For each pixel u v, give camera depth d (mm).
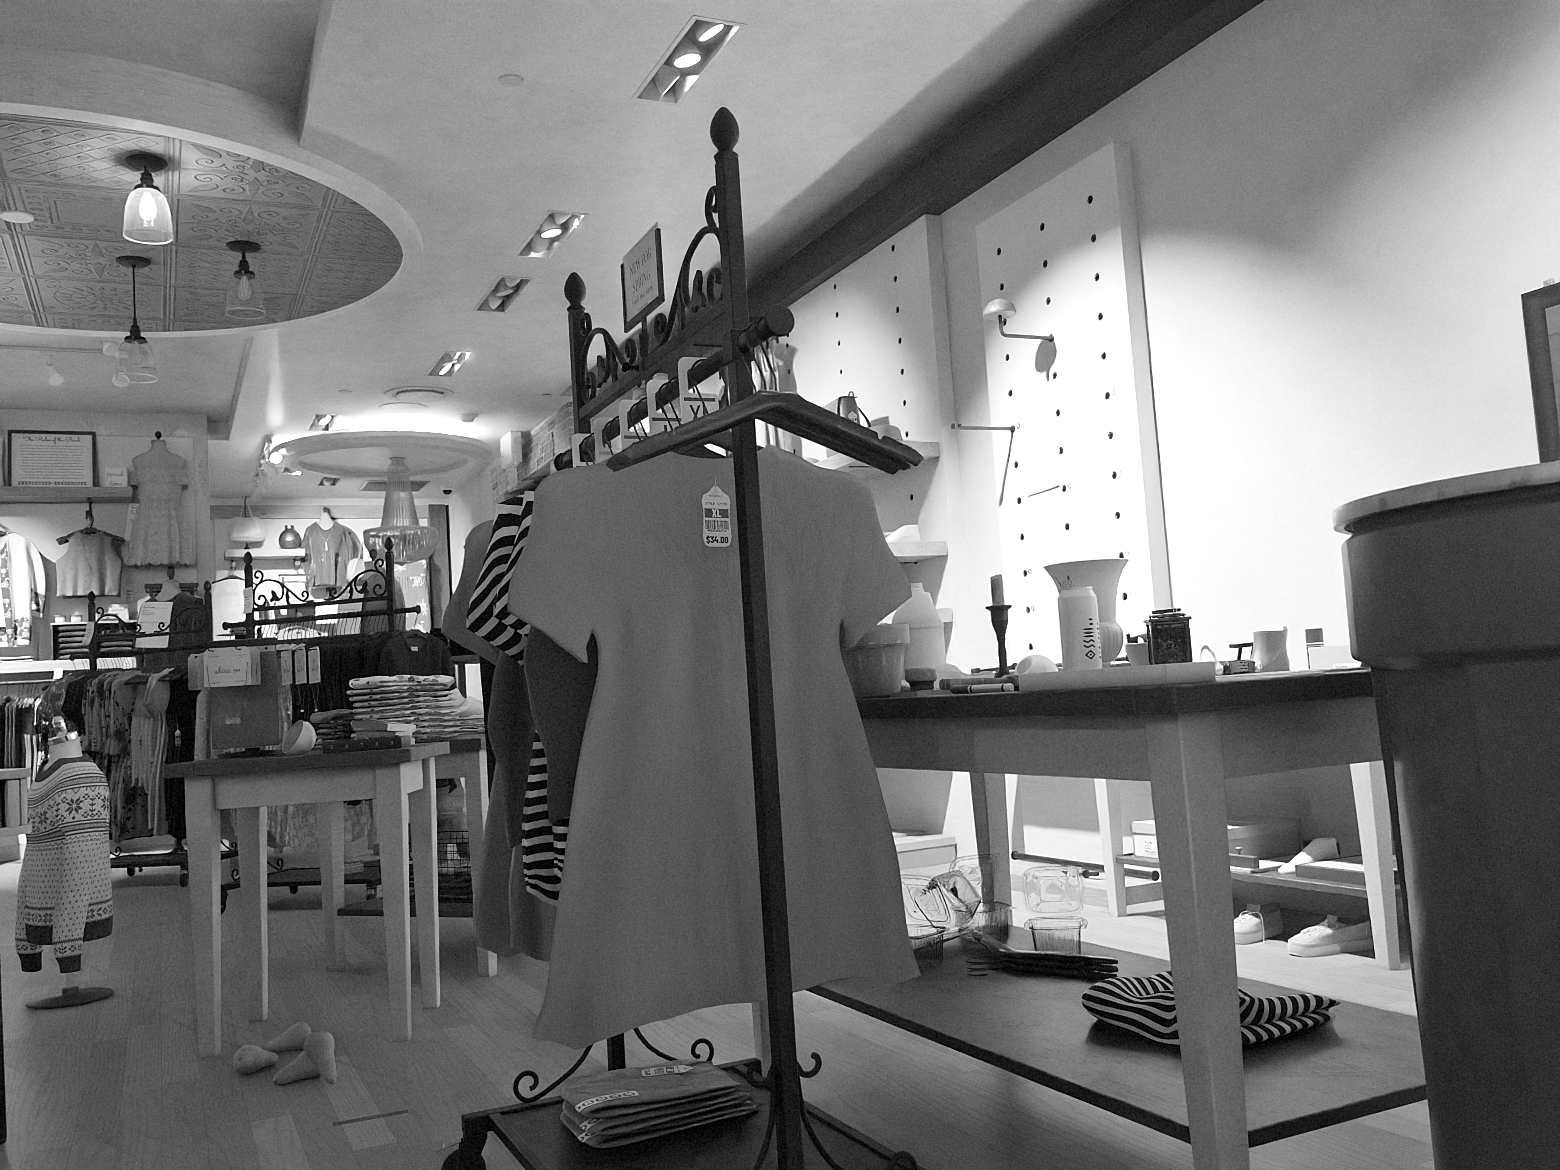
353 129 5017
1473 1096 1409
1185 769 1635
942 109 5763
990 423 5828
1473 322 3692
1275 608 4370
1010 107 5367
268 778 3404
